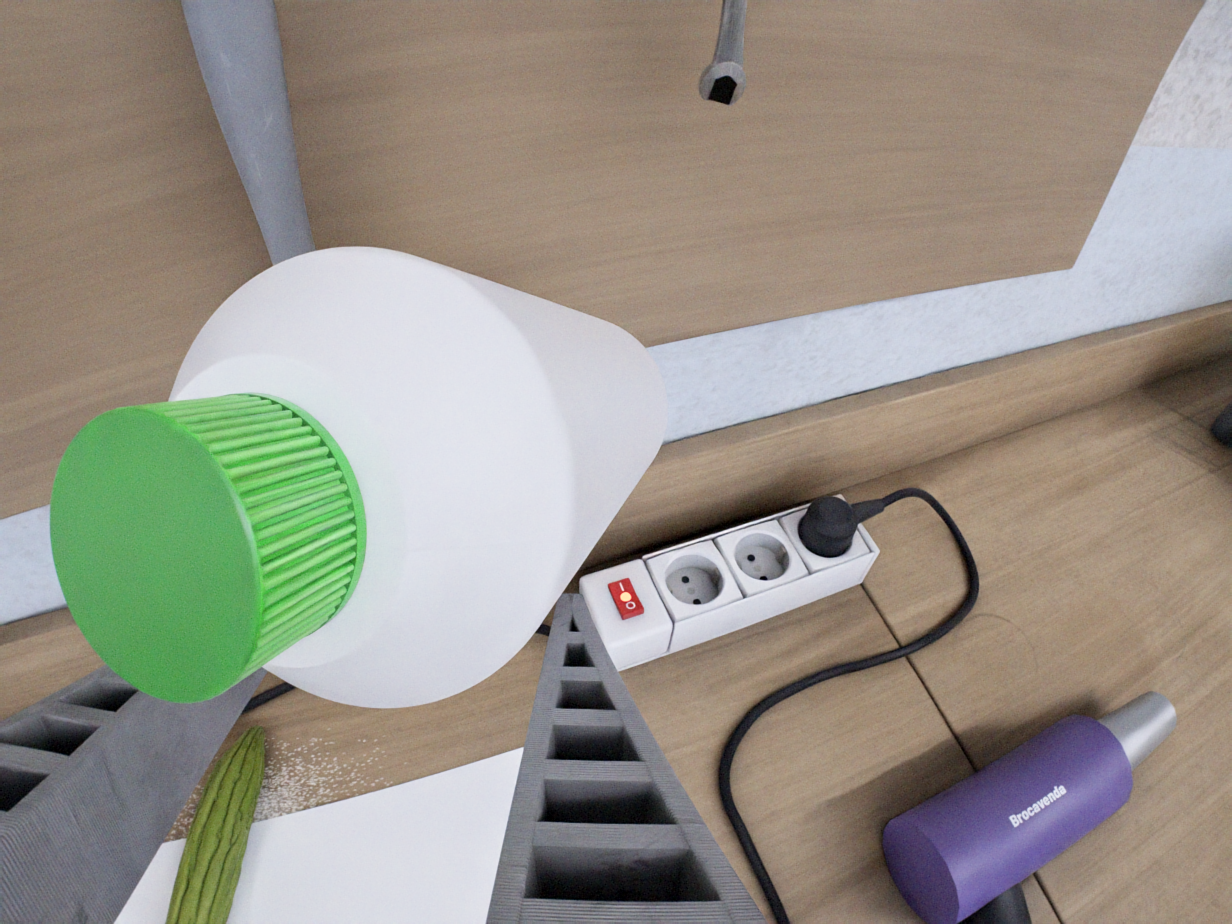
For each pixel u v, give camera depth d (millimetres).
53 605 357
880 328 464
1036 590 520
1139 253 519
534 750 75
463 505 75
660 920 53
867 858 390
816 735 443
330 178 239
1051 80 319
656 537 519
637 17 234
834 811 410
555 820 73
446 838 389
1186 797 405
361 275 80
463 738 431
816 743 439
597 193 289
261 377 70
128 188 206
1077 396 635
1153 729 385
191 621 54
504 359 81
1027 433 634
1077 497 585
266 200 203
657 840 62
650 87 259
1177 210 492
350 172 241
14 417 245
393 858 378
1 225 191
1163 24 310
